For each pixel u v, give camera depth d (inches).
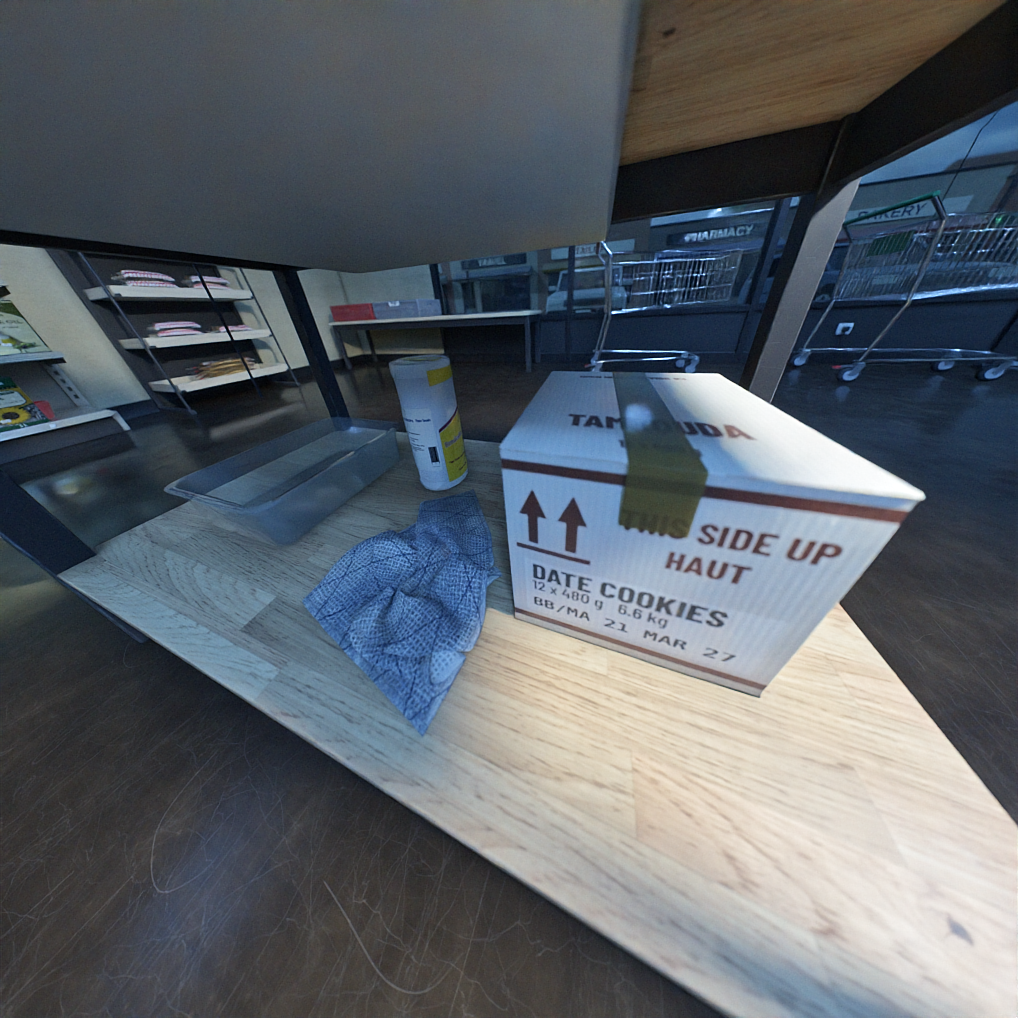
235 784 13.16
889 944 5.65
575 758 8.21
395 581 12.51
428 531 15.20
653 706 9.17
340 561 14.40
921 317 72.44
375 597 11.90
